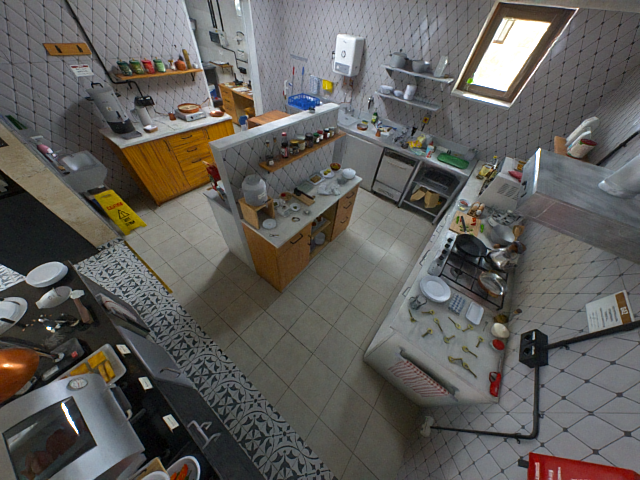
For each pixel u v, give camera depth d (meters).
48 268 1.349
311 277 2.472
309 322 2.126
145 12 2.310
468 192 2.343
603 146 1.594
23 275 2.028
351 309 2.259
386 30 2.744
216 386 1.719
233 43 4.338
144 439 0.923
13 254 1.906
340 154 3.572
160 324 1.985
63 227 2.071
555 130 2.362
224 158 1.356
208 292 2.234
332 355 1.949
